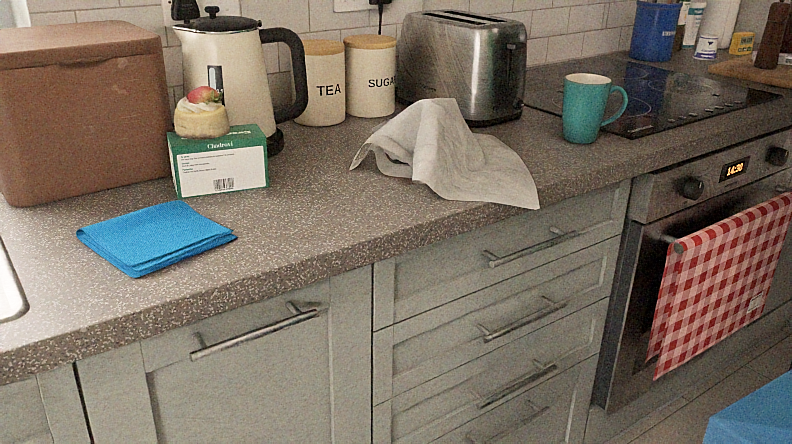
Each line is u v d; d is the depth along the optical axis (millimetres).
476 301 1119
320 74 1255
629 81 1662
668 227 1331
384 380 1053
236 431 920
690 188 1296
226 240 857
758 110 1464
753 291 1552
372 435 1089
